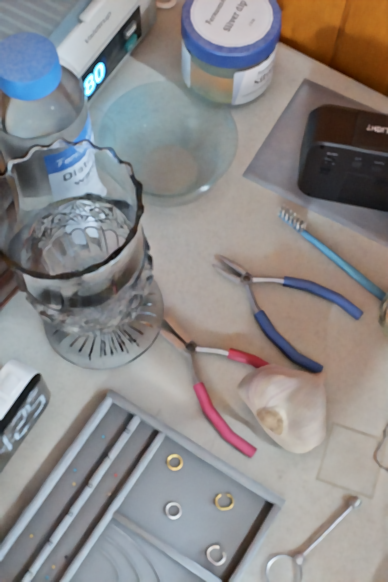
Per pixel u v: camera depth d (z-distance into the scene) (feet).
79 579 1.816
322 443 1.966
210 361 2.048
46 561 1.831
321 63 2.452
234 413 1.994
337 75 2.424
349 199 2.197
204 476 1.914
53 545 1.833
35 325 2.082
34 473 1.928
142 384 2.021
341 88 2.402
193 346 2.040
